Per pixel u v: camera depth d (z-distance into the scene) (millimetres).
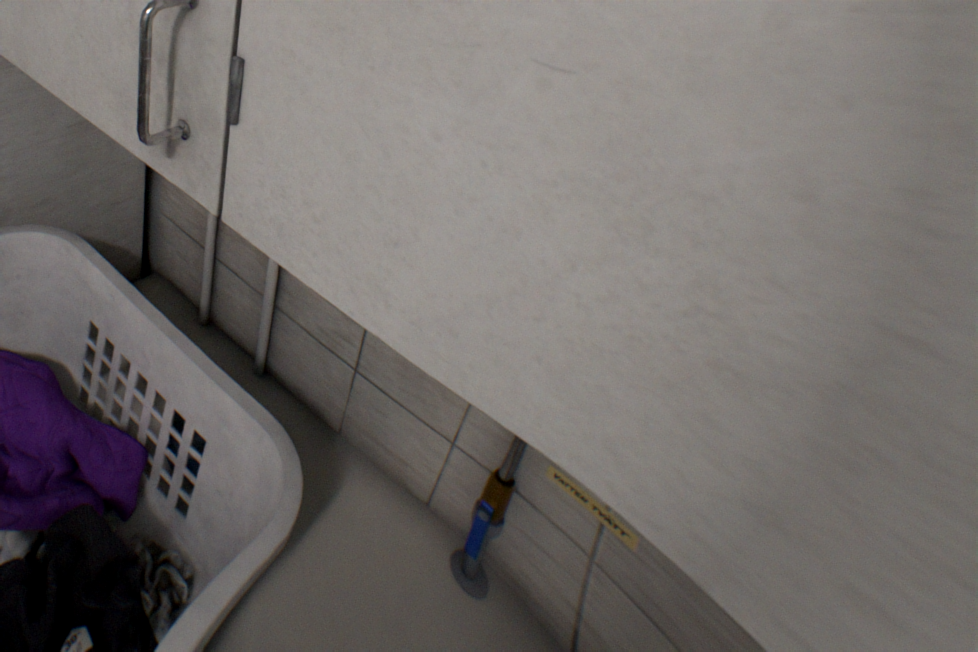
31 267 852
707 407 226
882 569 215
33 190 914
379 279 333
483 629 674
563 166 248
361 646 646
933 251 184
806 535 222
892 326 192
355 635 651
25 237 844
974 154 176
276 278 885
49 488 671
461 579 701
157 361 715
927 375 193
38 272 854
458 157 283
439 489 754
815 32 182
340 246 349
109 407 795
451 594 691
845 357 199
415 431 765
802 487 217
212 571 656
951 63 173
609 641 640
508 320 280
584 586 640
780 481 220
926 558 209
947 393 192
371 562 709
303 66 340
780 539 226
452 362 308
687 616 581
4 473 645
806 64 185
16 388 732
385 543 729
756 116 195
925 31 173
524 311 273
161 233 1112
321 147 343
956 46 172
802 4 183
